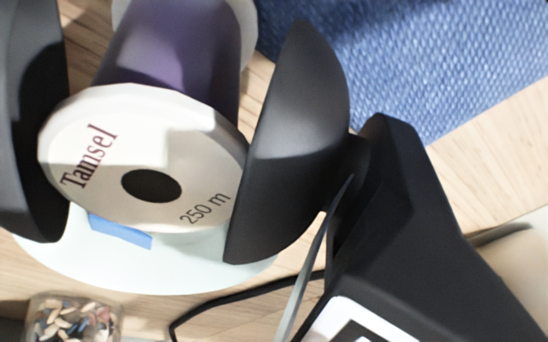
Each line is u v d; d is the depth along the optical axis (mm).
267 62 78
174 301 240
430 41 72
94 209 52
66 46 70
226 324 310
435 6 65
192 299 237
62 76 57
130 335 336
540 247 146
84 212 120
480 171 120
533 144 106
